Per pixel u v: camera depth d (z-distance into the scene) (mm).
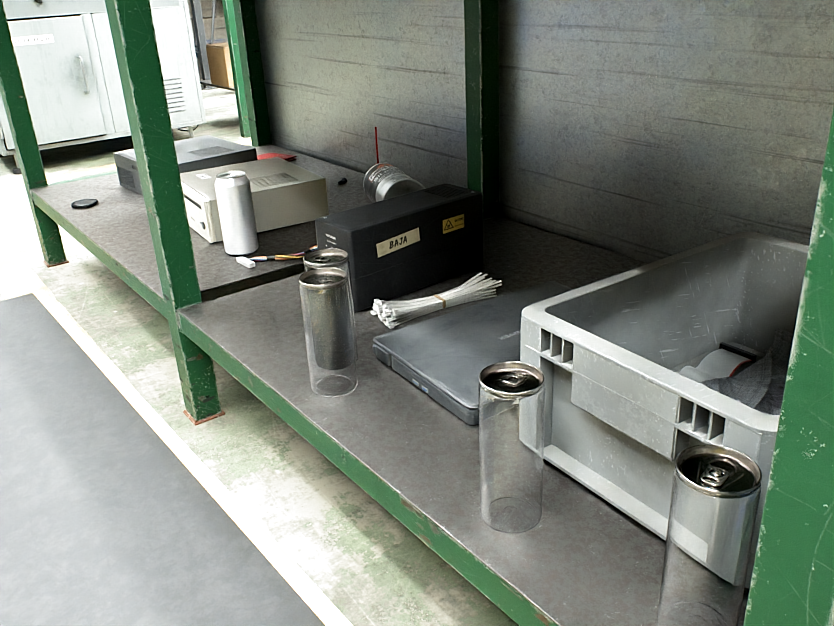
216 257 1508
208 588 992
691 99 1225
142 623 944
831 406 387
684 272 934
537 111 1501
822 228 365
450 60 1665
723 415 616
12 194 2920
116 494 1180
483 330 1089
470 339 1065
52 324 1773
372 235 1204
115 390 1476
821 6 1031
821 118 1072
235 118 4191
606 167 1403
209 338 1189
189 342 1315
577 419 803
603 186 1421
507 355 1017
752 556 639
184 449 1294
